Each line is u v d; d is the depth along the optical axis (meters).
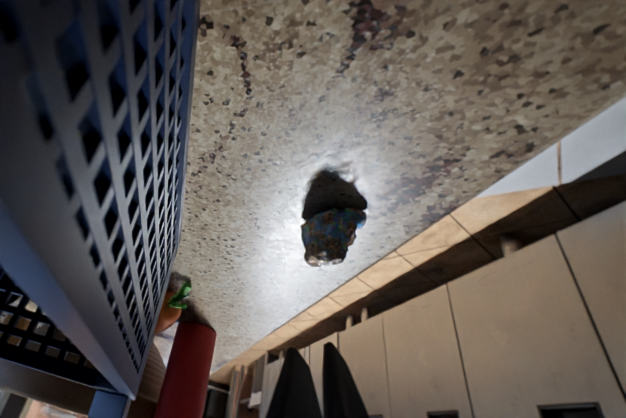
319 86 0.137
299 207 0.200
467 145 0.141
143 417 0.395
